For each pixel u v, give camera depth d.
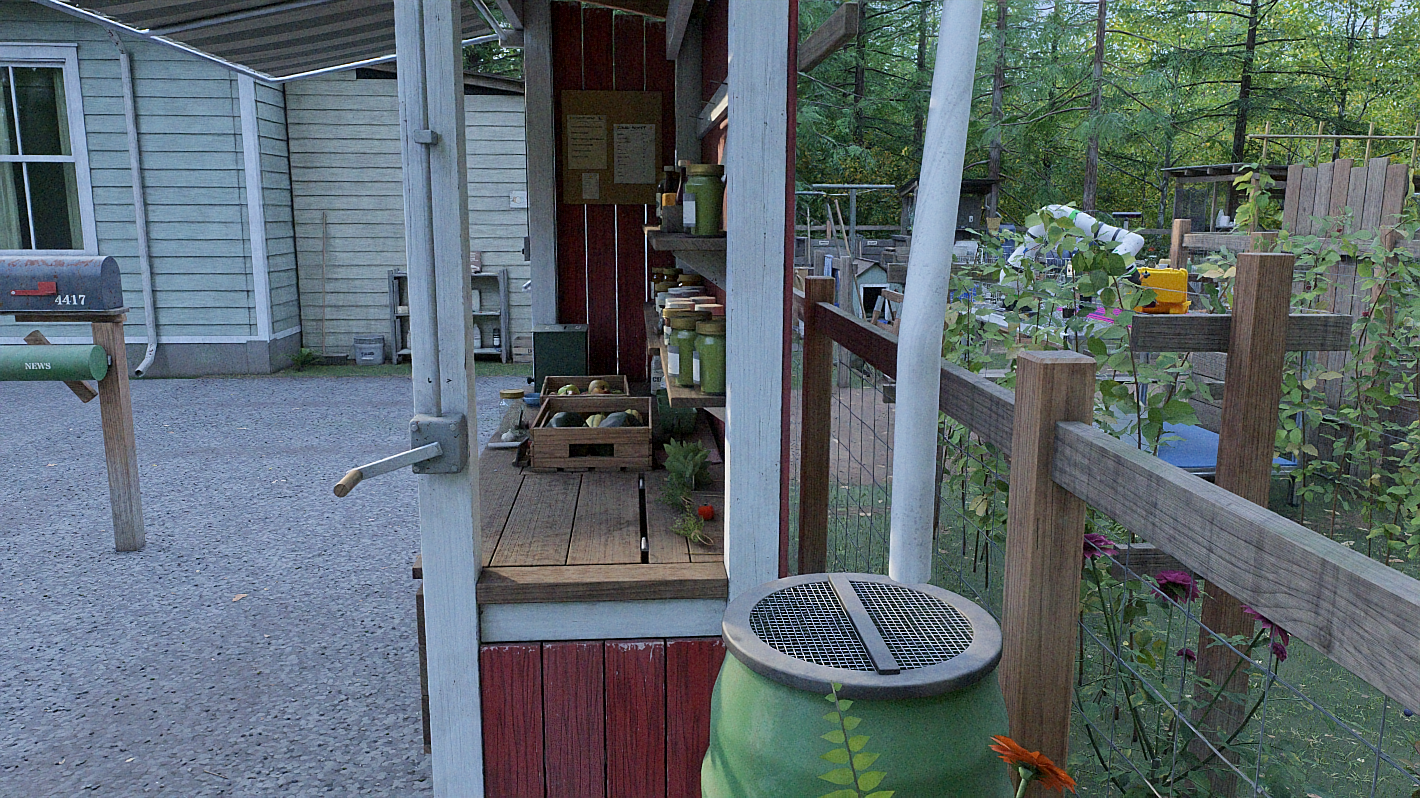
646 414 2.875
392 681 3.226
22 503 5.147
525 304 10.101
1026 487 1.423
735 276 1.671
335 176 9.737
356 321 10.010
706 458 2.388
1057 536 1.423
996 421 1.616
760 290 1.678
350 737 2.883
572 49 3.549
